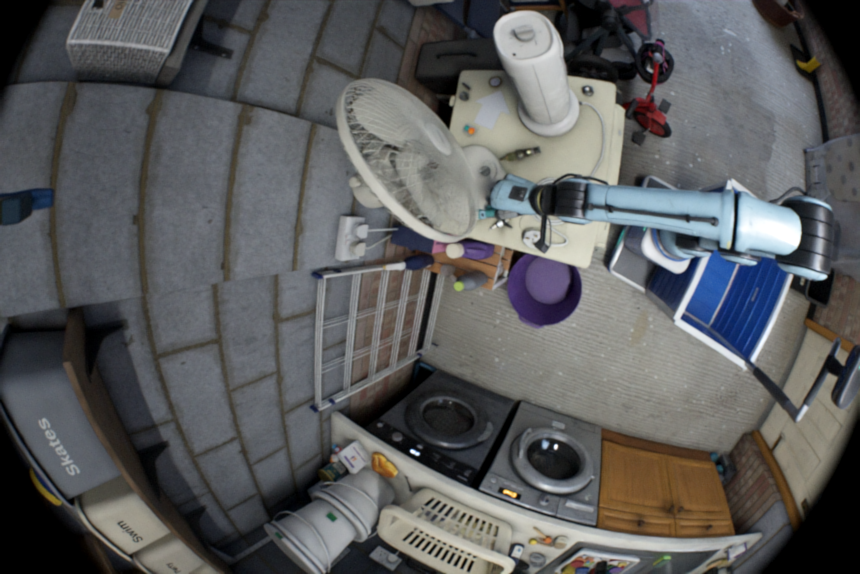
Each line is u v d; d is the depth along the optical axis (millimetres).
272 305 869
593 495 889
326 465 1328
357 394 1457
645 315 1303
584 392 1500
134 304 445
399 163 451
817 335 454
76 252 244
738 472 660
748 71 679
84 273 266
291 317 954
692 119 1024
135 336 449
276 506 985
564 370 1563
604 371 1436
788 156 631
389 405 1845
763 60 555
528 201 567
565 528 716
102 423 209
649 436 1259
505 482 1006
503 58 428
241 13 453
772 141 699
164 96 340
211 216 533
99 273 301
